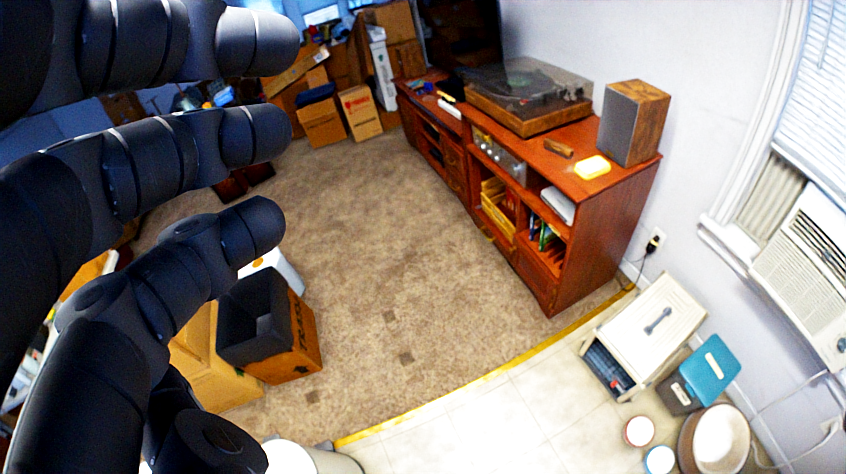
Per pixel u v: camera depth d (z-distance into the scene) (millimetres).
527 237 1314
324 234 2042
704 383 767
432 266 1711
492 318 1437
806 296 448
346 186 2367
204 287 85
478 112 1229
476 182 1646
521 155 982
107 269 1106
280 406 1285
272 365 1221
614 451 915
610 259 1229
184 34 53
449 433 1113
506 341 1342
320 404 1276
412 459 1061
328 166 2632
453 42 1589
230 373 1150
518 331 1368
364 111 2643
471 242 1768
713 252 868
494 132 1101
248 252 104
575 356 1221
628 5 757
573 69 1184
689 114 767
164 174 68
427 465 1037
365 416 1213
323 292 1714
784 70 382
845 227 327
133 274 64
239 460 58
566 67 1217
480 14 1219
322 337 1517
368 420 1200
